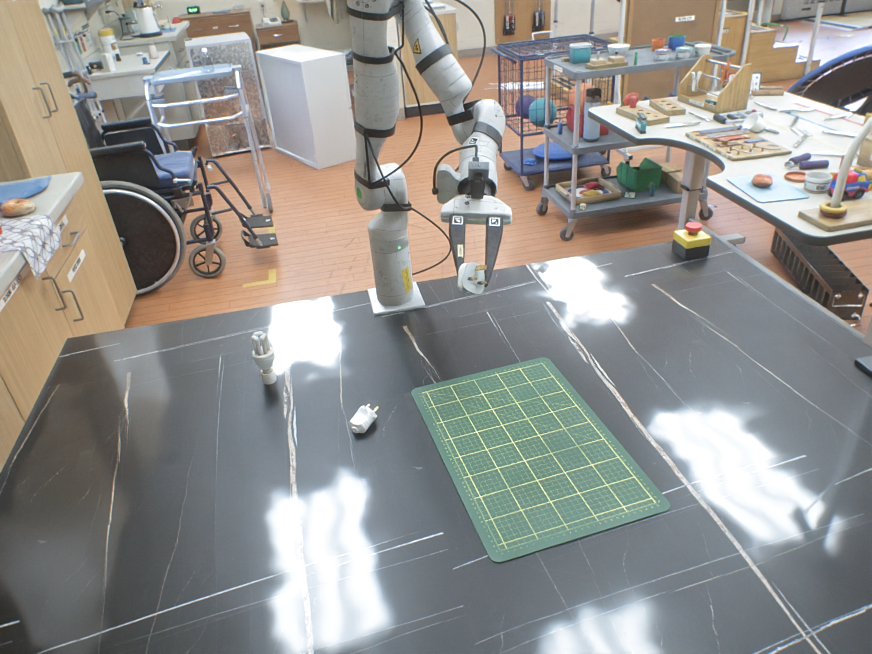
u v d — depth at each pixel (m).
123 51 5.179
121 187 3.122
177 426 1.289
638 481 1.077
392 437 1.216
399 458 1.167
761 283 1.589
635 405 1.242
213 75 3.824
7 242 1.744
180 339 1.567
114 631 0.915
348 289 3.301
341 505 1.083
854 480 1.046
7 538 1.074
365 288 3.297
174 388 1.399
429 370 1.386
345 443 1.211
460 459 1.151
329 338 1.522
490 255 1.131
